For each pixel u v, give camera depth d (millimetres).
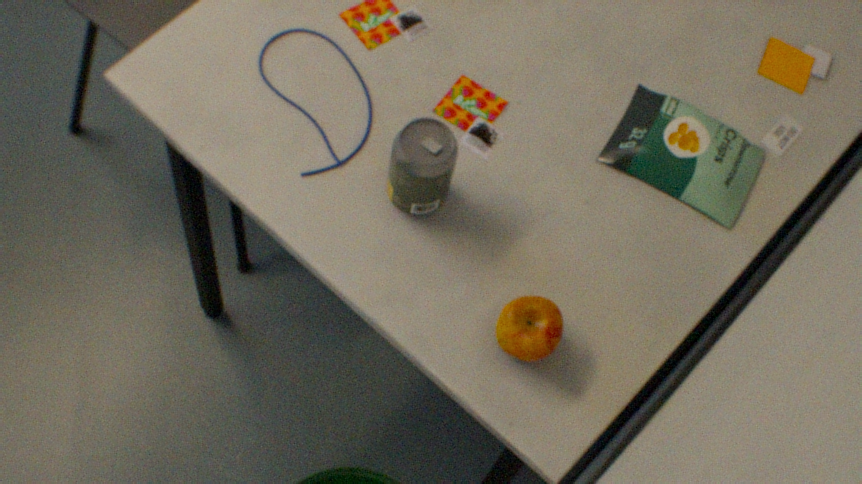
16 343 1781
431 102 1232
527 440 1114
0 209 1858
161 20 1539
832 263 656
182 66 1192
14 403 1745
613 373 1157
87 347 1803
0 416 1733
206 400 1812
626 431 1521
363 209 1170
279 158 1174
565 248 1198
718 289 1215
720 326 1476
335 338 1892
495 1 1298
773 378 475
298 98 1204
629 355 1167
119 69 1177
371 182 1183
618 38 1312
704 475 427
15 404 1745
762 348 639
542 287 1176
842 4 1405
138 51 1189
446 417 1879
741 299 1559
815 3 1395
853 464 225
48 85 1959
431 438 1861
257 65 1210
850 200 1001
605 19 1319
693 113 1245
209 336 1851
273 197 1157
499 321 1107
